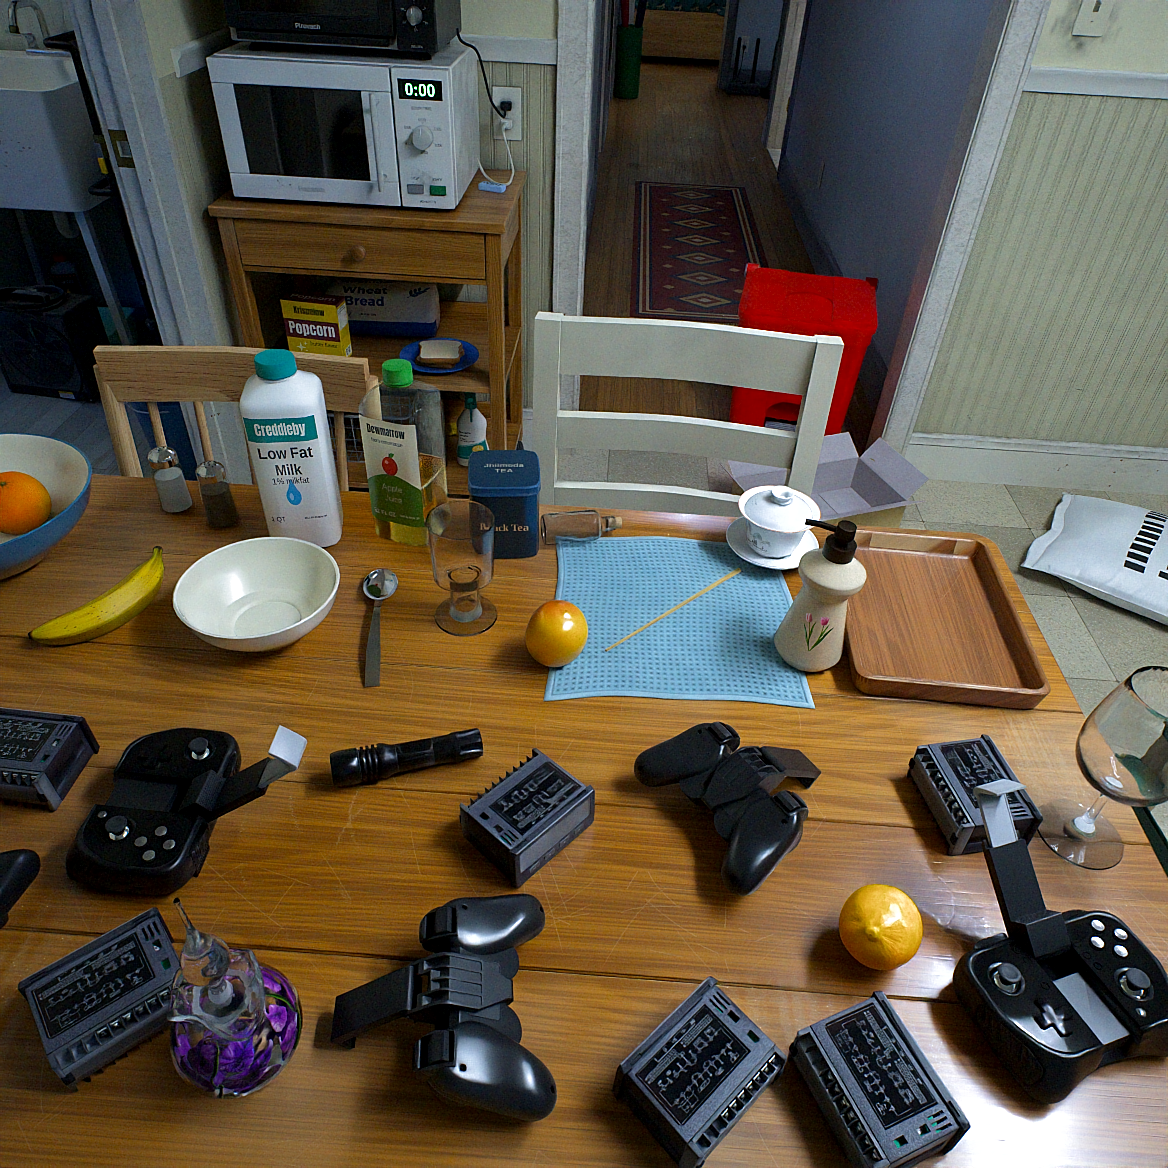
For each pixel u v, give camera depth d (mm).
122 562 1038
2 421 2724
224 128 1783
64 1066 577
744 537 1104
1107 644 2122
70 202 2644
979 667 946
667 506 1299
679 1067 582
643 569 1066
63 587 1000
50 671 898
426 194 1842
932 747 808
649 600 1021
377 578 1028
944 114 2552
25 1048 618
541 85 2071
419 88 1714
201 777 739
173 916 698
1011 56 1967
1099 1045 602
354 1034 610
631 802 801
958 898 738
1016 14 1916
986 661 953
